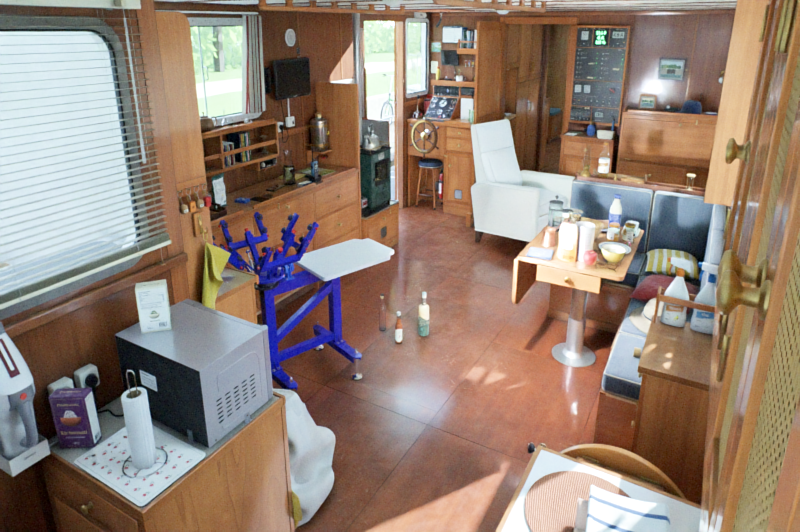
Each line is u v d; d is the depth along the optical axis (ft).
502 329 13.711
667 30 18.267
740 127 6.480
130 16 6.283
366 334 13.511
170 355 5.976
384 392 11.382
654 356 7.217
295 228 14.558
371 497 8.840
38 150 5.492
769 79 2.409
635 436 7.285
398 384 11.629
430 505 8.684
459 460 9.585
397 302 15.062
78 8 5.777
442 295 15.443
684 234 13.293
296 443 8.109
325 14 16.642
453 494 8.887
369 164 17.117
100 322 6.521
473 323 13.992
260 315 13.918
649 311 10.529
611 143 19.074
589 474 4.774
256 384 6.512
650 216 13.856
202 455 5.891
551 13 19.962
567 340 12.490
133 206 6.486
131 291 6.824
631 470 5.313
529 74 24.827
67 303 6.064
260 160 14.365
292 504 7.353
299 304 14.967
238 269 9.256
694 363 7.063
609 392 9.252
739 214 2.602
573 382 11.660
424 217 21.682
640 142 18.313
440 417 10.643
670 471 7.163
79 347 6.339
